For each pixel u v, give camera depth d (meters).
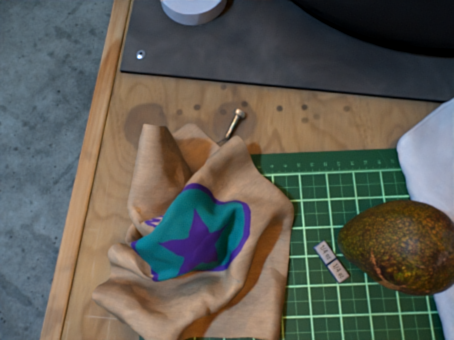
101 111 0.441
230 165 0.383
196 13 0.440
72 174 1.347
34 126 1.395
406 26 0.380
